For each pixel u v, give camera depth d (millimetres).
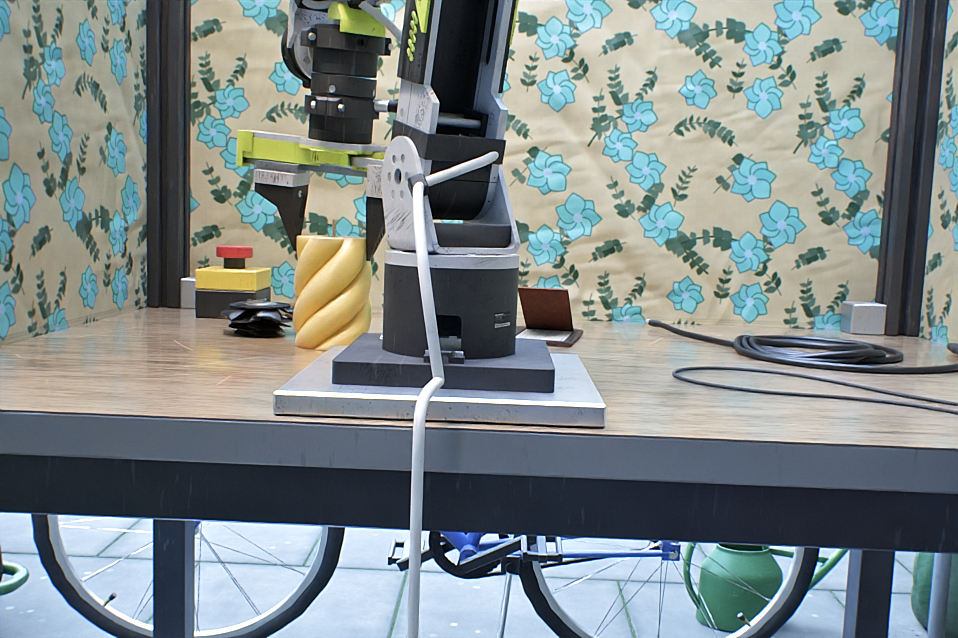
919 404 655
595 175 1120
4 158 780
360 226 1134
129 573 2566
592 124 1114
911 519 555
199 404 585
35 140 831
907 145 1068
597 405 555
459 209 647
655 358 848
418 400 521
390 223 655
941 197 1050
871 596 1117
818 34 1096
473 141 628
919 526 556
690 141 1113
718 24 1097
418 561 520
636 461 546
